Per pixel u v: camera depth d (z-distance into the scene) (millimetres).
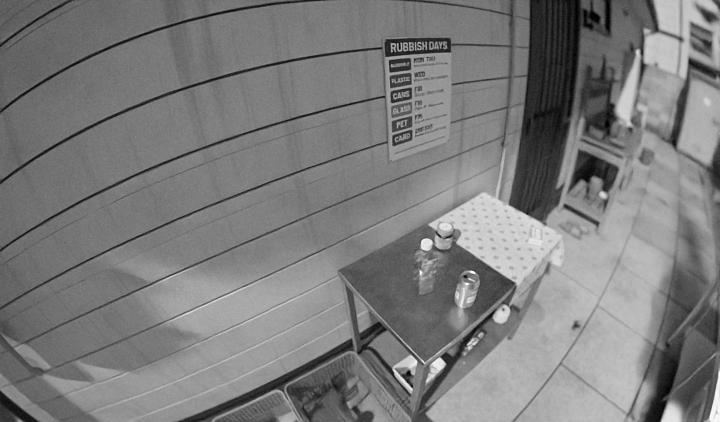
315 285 1046
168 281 704
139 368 733
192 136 602
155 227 629
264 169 749
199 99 574
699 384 604
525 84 1292
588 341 1353
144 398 784
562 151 1992
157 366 777
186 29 482
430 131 1031
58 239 460
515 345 1466
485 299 864
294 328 1085
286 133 740
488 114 1203
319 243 970
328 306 1140
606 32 1814
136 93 480
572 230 2164
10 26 183
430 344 758
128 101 475
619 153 1725
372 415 1172
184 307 766
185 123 579
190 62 524
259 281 894
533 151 1665
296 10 599
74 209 473
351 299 1104
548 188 2154
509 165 1515
